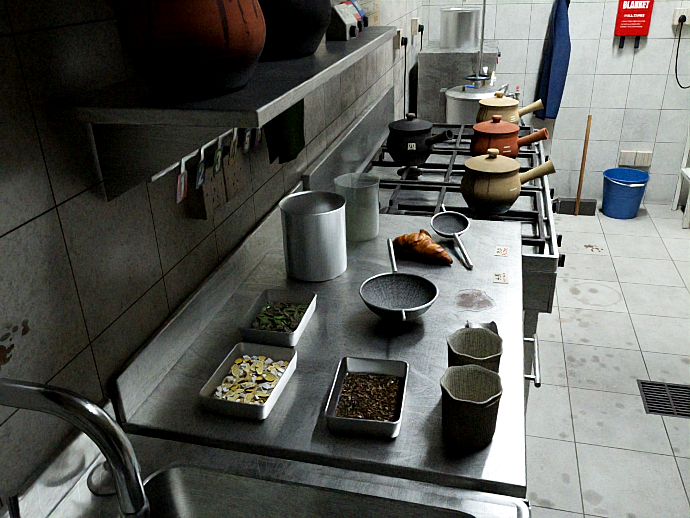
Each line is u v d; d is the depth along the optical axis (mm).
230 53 700
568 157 3919
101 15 809
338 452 846
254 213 1380
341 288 1270
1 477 701
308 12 956
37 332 740
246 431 891
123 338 917
